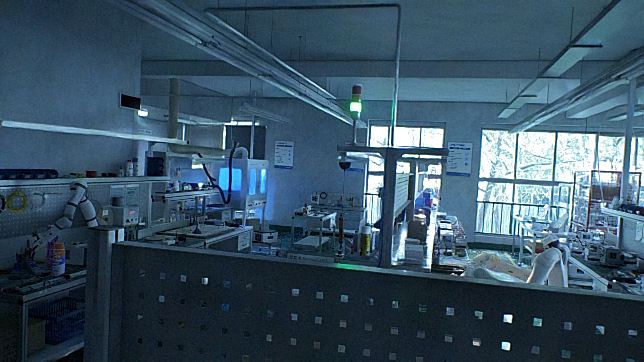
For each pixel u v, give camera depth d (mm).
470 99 10182
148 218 5510
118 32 4902
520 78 6437
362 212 10583
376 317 687
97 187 4662
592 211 8460
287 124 11605
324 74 7095
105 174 4571
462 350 659
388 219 2922
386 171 2930
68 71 4288
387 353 685
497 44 5705
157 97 8832
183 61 7656
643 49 3442
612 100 7512
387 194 2920
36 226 3982
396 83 2917
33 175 3707
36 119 3985
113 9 4809
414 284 673
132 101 5156
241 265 736
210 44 3753
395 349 682
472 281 631
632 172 7387
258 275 730
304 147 11514
